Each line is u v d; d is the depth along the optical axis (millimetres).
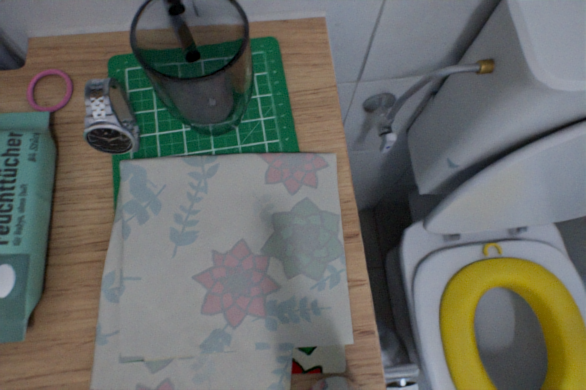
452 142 540
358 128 707
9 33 404
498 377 937
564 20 376
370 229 1284
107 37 407
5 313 299
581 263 1020
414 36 480
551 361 788
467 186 547
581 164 512
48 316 327
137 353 316
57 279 336
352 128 704
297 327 326
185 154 369
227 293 331
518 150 474
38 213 323
